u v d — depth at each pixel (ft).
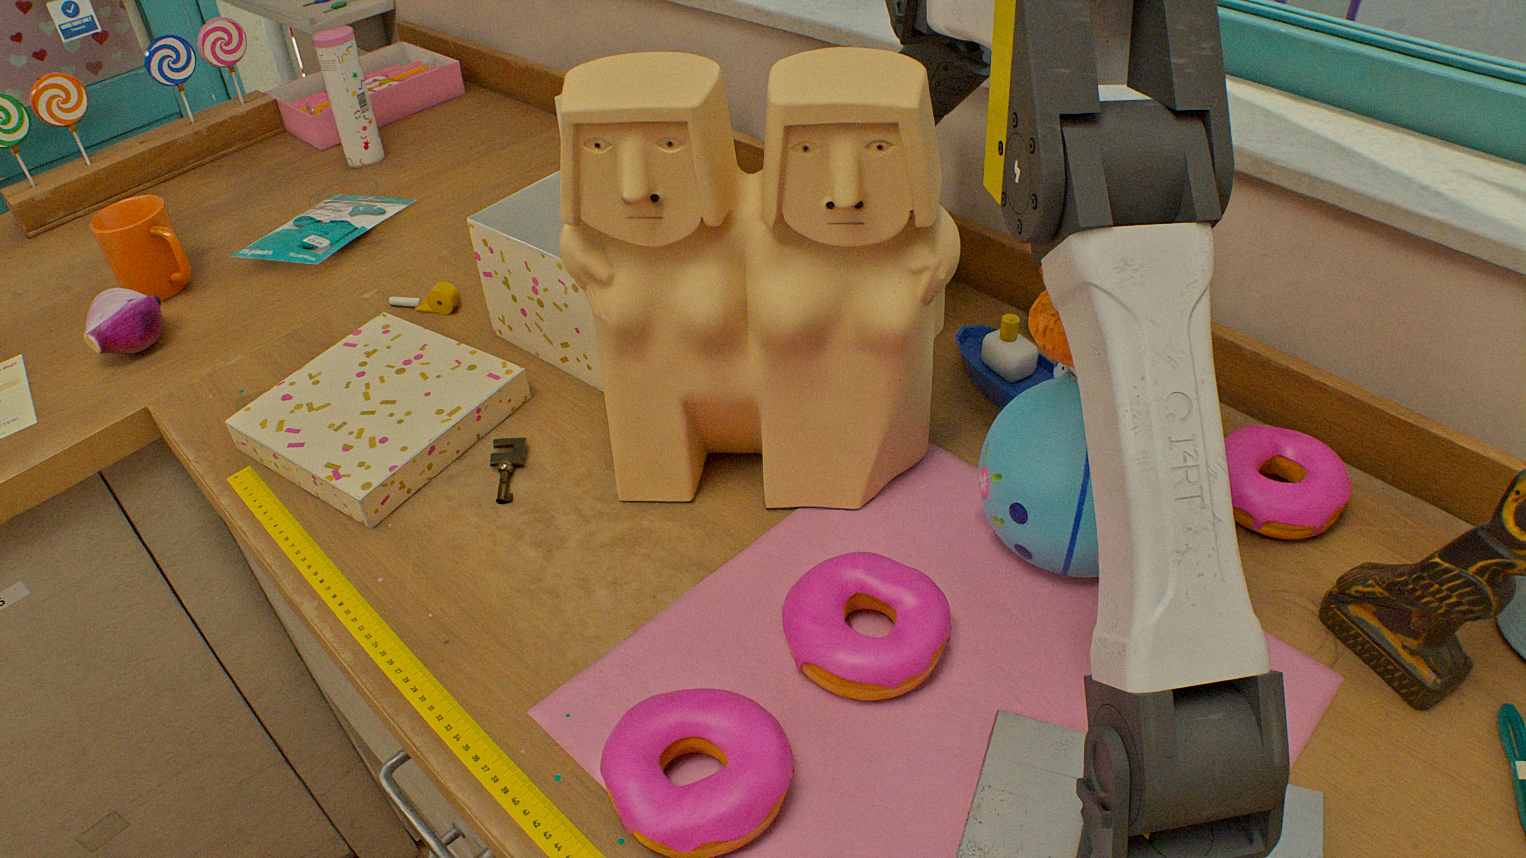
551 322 2.687
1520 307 1.977
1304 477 2.227
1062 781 1.743
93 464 2.743
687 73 1.830
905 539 2.253
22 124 3.586
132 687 3.224
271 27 9.082
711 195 1.831
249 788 3.828
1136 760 1.281
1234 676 1.279
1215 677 1.278
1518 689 1.833
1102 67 1.443
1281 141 2.272
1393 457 2.255
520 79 4.252
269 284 3.272
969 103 2.813
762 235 1.945
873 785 1.796
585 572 2.226
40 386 2.906
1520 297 1.967
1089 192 1.314
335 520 2.386
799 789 1.798
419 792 2.932
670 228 1.897
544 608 2.152
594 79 1.836
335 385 2.631
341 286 3.225
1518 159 2.184
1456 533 2.162
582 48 4.021
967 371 2.645
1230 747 1.265
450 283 3.029
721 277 1.978
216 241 3.549
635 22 3.693
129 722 3.273
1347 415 2.297
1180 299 1.317
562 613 2.140
